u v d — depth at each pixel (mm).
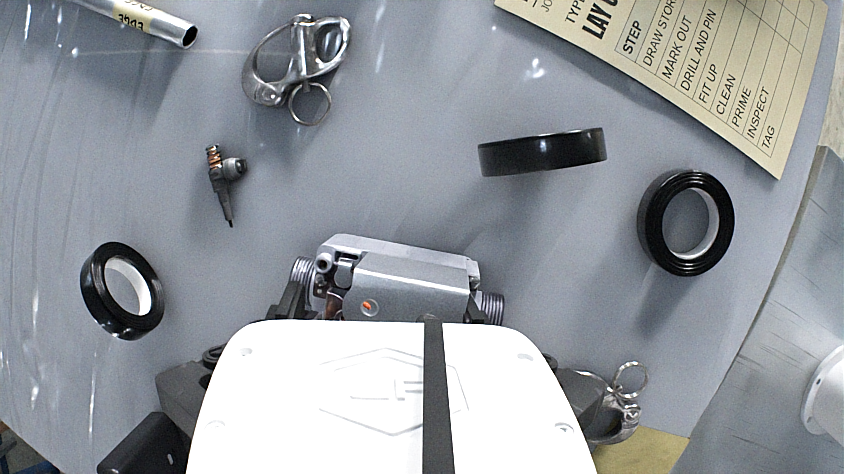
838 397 383
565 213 266
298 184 268
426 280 202
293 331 144
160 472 265
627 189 262
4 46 254
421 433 101
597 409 162
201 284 282
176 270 282
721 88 245
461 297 199
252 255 277
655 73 246
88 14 250
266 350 132
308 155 265
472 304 207
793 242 403
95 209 276
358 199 269
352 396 113
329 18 241
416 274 208
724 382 434
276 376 119
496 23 247
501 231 269
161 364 296
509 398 119
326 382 118
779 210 259
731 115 248
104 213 277
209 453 88
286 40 253
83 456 322
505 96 255
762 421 442
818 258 404
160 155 268
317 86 252
